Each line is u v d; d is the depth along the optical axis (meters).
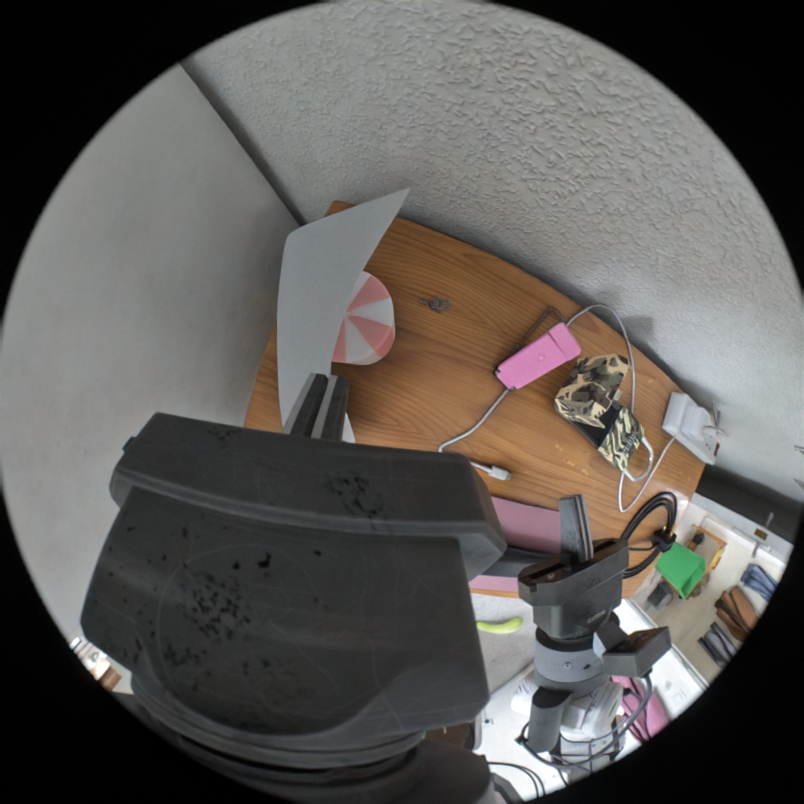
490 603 1.316
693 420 0.251
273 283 0.395
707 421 0.239
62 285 0.063
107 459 0.158
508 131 0.115
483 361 0.289
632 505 0.325
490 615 1.335
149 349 0.192
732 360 0.166
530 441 0.303
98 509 0.142
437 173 0.196
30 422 0.056
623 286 0.225
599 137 0.080
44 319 0.056
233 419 0.437
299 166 0.226
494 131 0.120
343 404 0.104
